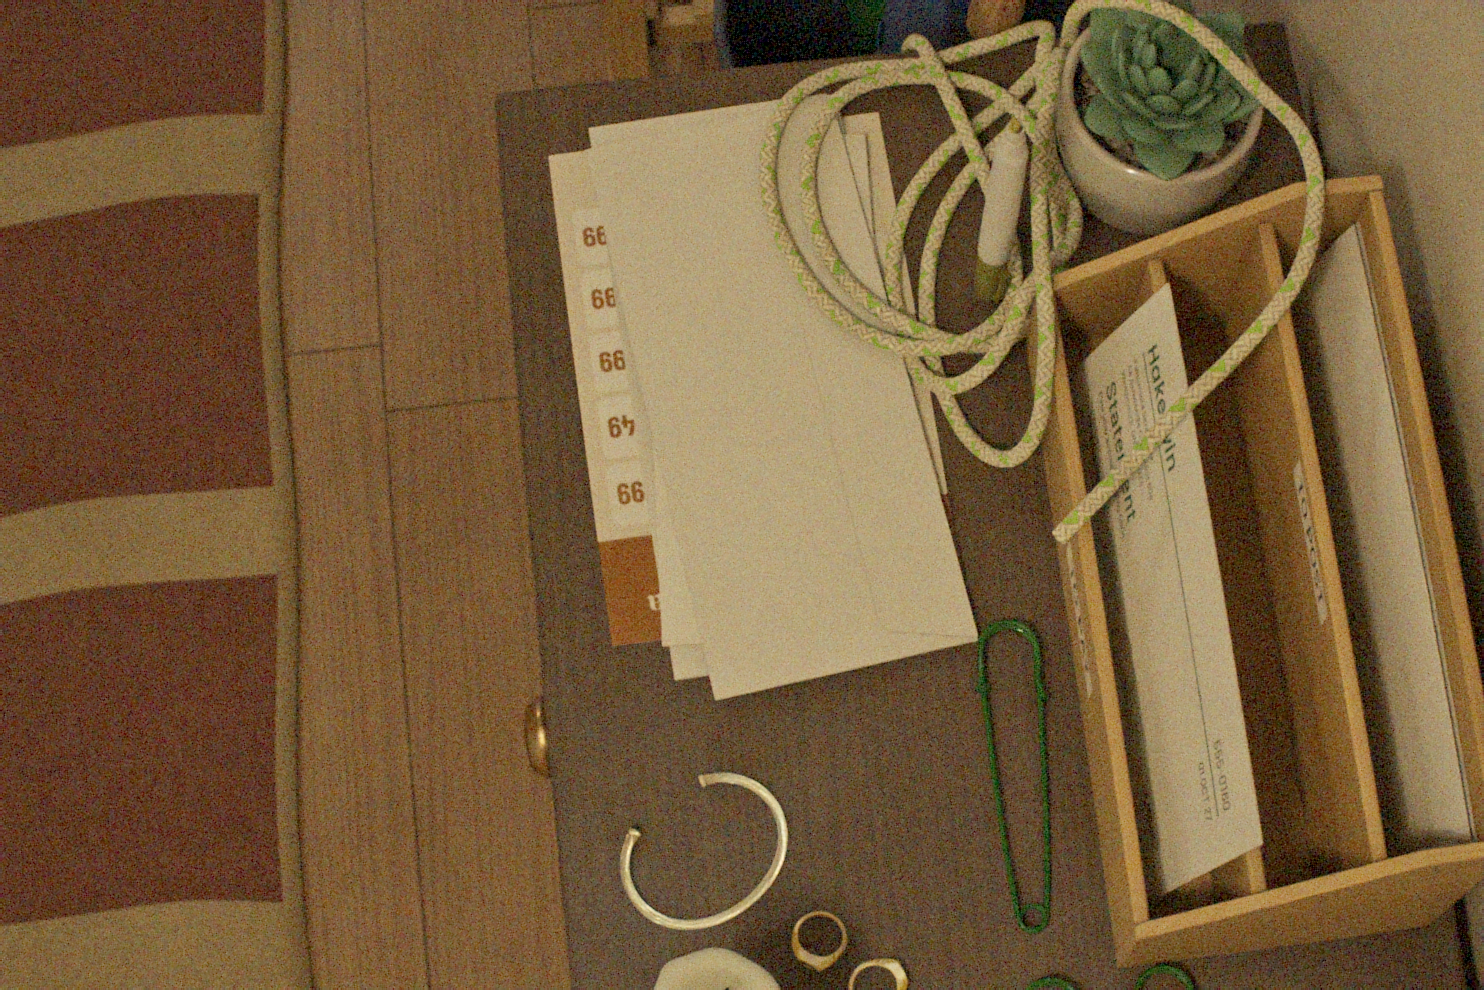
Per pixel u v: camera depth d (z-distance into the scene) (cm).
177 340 199.5
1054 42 117.9
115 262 201.8
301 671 191.8
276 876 186.2
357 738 190.2
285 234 203.1
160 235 202.4
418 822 188.2
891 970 103.9
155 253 201.9
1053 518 110.2
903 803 106.7
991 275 111.2
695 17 198.2
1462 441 102.8
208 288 200.8
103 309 200.6
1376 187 101.1
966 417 112.1
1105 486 103.0
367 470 196.8
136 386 198.4
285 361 199.6
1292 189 101.3
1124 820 100.3
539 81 207.2
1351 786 96.9
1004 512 110.7
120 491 195.7
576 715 108.0
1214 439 110.8
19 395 198.5
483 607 193.3
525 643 192.4
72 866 186.6
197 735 189.5
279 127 205.3
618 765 107.3
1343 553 104.5
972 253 114.5
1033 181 108.4
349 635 192.7
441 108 206.5
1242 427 109.9
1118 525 106.9
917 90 117.1
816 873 105.8
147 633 192.1
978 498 110.9
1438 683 97.1
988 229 107.5
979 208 115.2
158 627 192.2
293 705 190.2
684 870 105.9
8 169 204.7
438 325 200.5
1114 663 107.1
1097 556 108.7
